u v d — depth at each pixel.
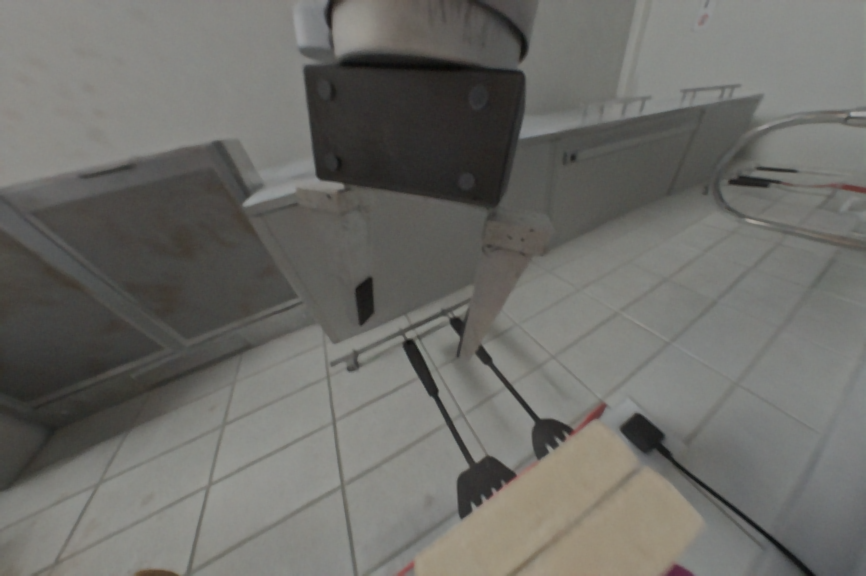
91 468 0.357
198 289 0.430
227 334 0.496
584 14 1.207
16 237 0.289
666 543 0.090
